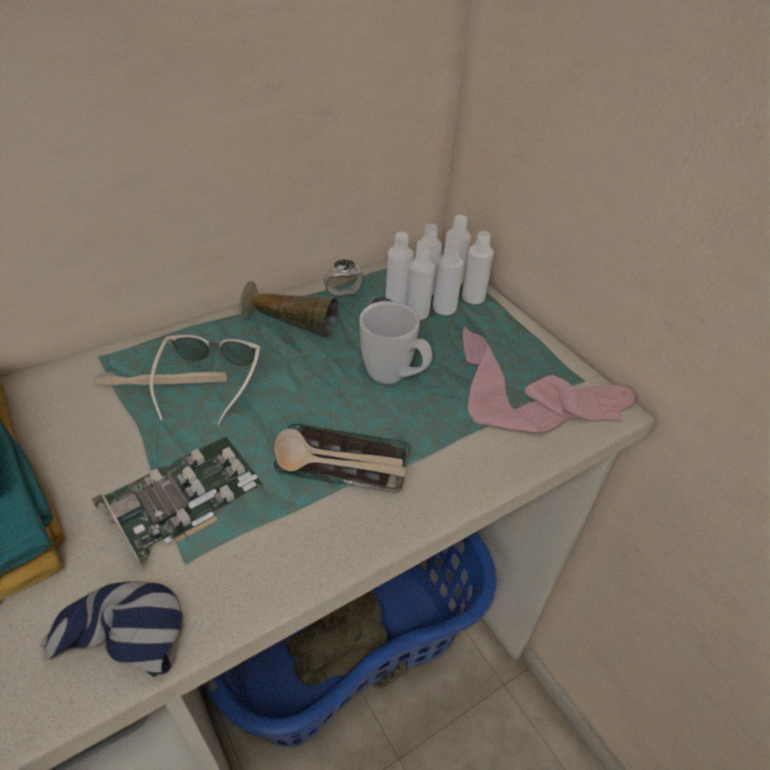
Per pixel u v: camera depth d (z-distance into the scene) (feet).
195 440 2.692
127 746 3.380
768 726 3.032
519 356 3.187
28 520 2.163
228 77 2.657
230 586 2.218
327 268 3.619
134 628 1.990
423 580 5.412
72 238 2.724
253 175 3.002
